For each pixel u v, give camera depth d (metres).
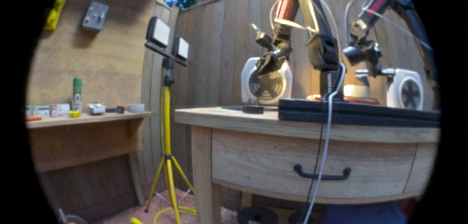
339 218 0.453
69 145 0.491
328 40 0.290
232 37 1.063
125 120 0.888
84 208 0.528
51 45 0.314
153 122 1.216
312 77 0.857
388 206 0.373
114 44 0.733
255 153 0.374
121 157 0.914
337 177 0.253
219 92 1.131
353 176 0.268
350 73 0.743
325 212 0.548
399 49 0.535
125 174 0.931
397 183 0.199
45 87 0.331
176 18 1.297
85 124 0.606
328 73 0.279
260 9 0.957
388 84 0.313
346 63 0.750
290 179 0.338
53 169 0.353
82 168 0.602
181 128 1.304
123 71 0.839
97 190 0.677
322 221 0.537
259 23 0.970
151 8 0.928
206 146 0.431
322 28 0.298
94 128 0.666
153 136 1.218
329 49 0.286
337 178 0.252
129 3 0.737
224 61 1.102
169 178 0.794
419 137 0.150
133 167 0.951
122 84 0.846
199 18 1.183
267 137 0.360
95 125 0.673
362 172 0.258
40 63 0.270
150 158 1.185
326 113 0.264
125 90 0.873
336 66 0.279
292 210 0.835
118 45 0.763
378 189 0.230
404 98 0.407
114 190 0.816
